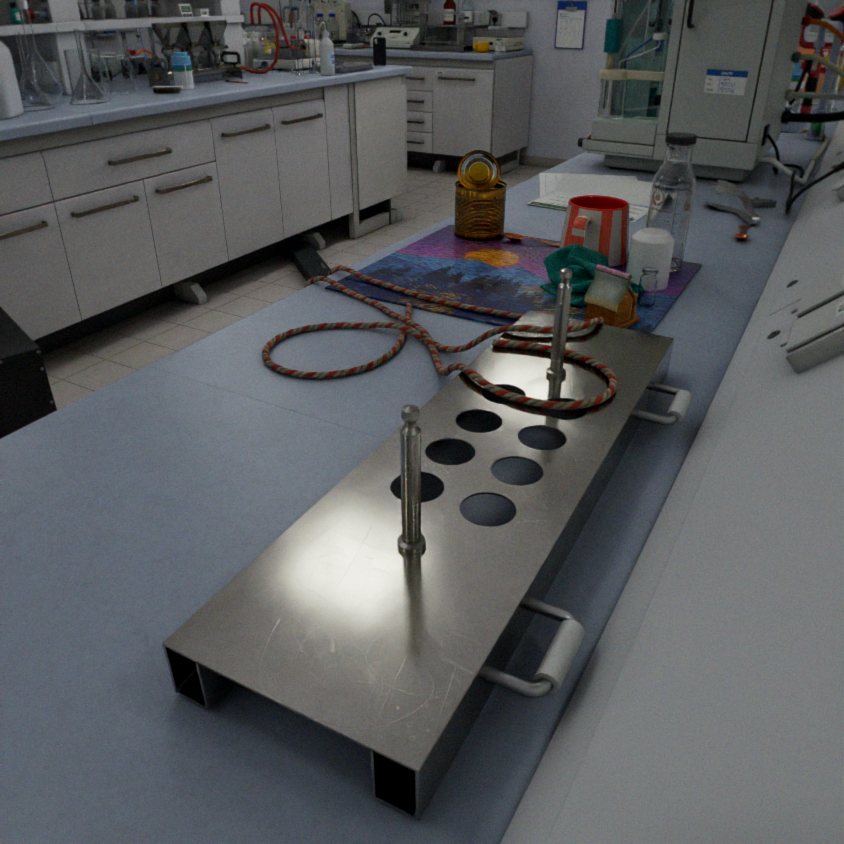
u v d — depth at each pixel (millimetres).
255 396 715
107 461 615
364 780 364
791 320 754
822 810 237
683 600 413
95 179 2676
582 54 5509
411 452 416
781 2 1340
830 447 458
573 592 480
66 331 2960
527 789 354
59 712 397
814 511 404
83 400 709
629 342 723
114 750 377
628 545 521
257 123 3326
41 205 2520
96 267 2779
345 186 4035
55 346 2933
